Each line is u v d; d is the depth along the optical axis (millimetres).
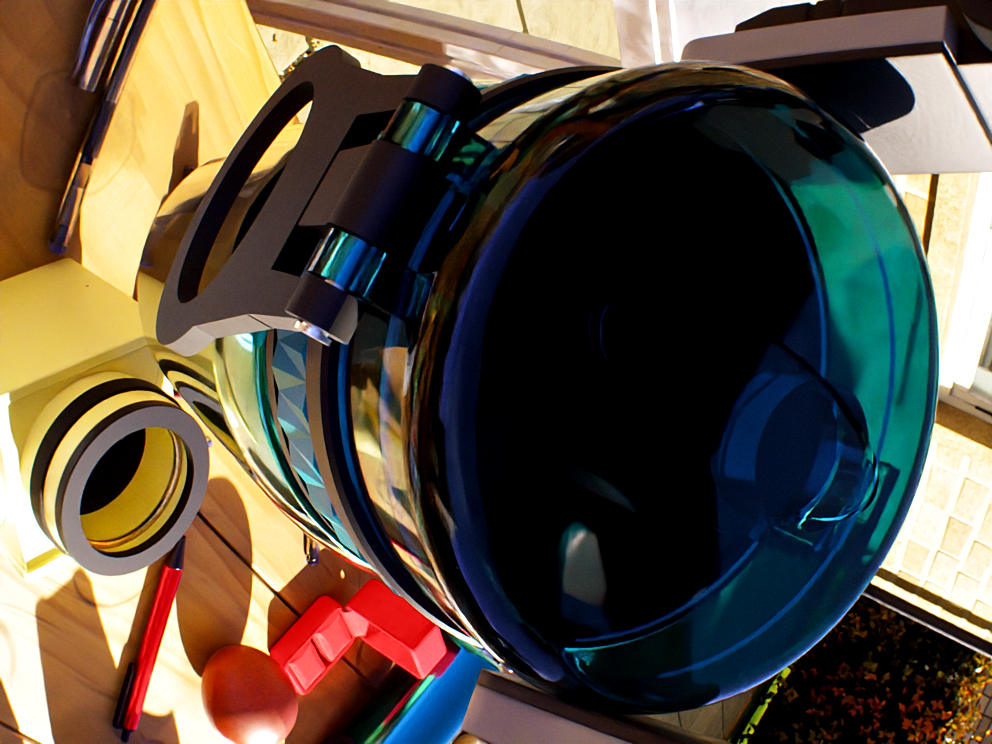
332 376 95
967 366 3069
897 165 112
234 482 539
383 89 94
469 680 722
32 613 443
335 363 95
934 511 3681
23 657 446
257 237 103
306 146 105
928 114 100
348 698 736
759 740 8013
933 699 7790
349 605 642
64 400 321
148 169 411
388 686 728
